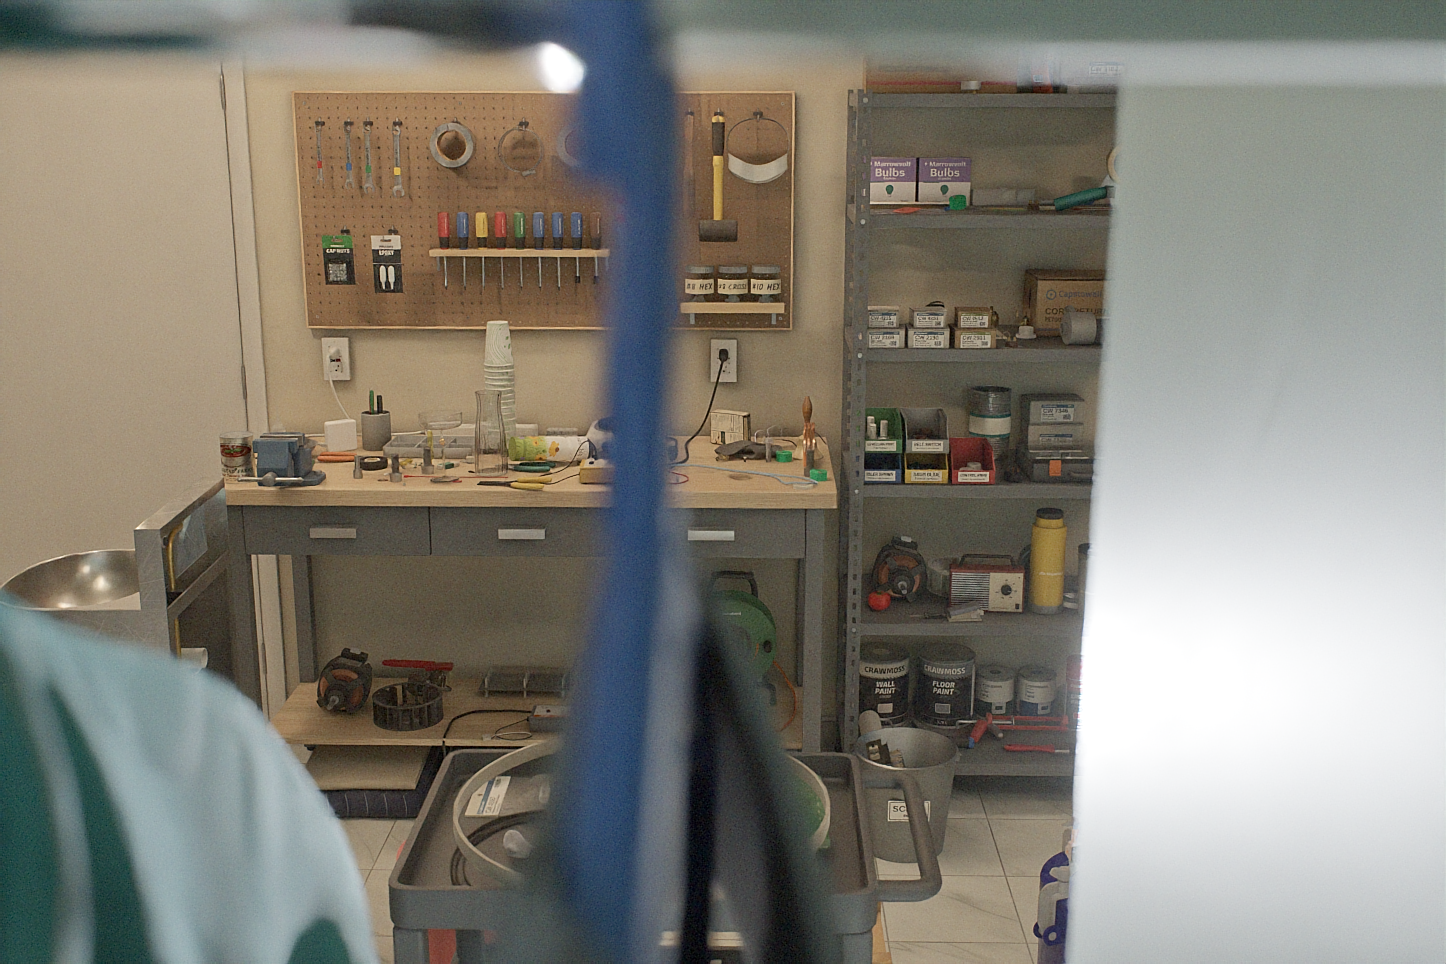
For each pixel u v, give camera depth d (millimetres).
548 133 4101
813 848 234
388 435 4125
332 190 4147
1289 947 289
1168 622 375
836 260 4191
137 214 4201
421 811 2214
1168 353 376
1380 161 249
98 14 158
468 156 4046
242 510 3790
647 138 141
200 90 4120
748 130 4089
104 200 4194
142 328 4274
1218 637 335
